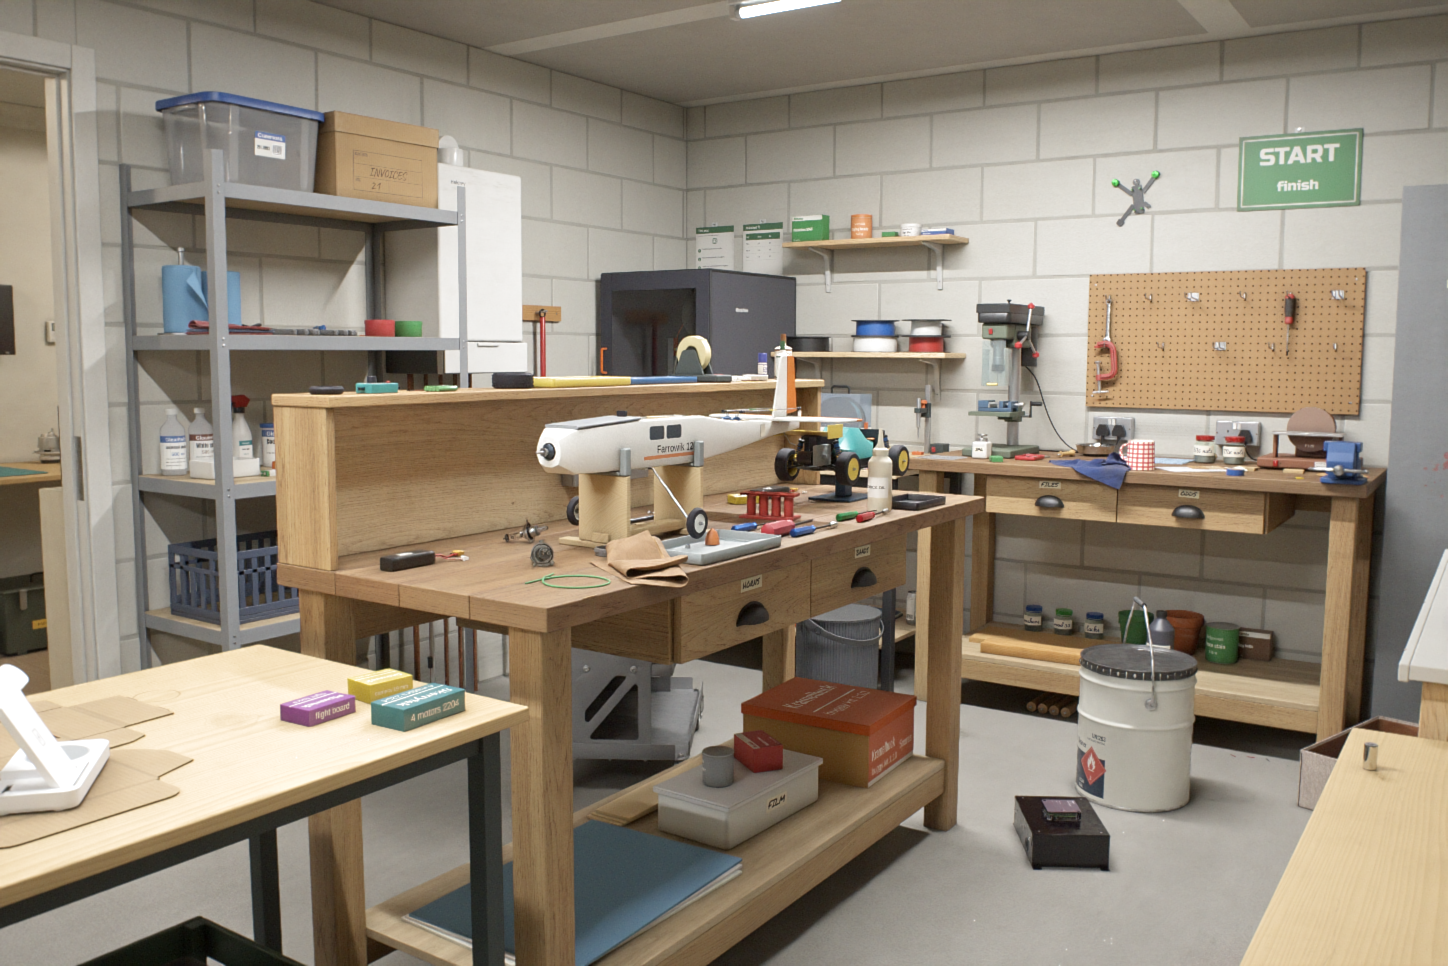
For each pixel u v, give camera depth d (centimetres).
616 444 225.9
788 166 525.0
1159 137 437.2
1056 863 298.2
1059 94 456.4
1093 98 449.4
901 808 297.9
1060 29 412.4
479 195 410.3
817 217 499.0
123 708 170.9
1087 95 450.7
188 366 354.8
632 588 193.9
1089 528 464.3
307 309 388.4
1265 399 422.6
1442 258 356.1
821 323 522.4
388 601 196.7
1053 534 472.5
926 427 487.0
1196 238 433.1
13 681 138.1
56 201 324.7
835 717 302.2
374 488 225.4
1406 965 100.1
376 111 406.2
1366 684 413.8
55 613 370.5
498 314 421.5
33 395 558.1
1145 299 442.9
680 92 518.8
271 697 178.4
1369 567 402.5
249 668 194.6
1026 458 426.1
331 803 151.3
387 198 365.8
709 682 466.9
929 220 490.6
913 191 493.4
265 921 207.4
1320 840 126.7
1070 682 411.6
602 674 343.2
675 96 527.0
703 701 410.0
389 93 410.3
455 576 201.1
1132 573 456.5
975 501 312.3
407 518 232.6
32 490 560.4
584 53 450.9
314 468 204.9
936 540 315.5
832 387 486.4
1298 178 411.9
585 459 218.9
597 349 510.4
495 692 451.2
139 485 340.0
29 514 559.9
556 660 185.5
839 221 513.4
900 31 417.6
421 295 403.2
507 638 475.5
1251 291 422.1
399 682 178.8
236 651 205.6
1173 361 439.2
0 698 132.0
